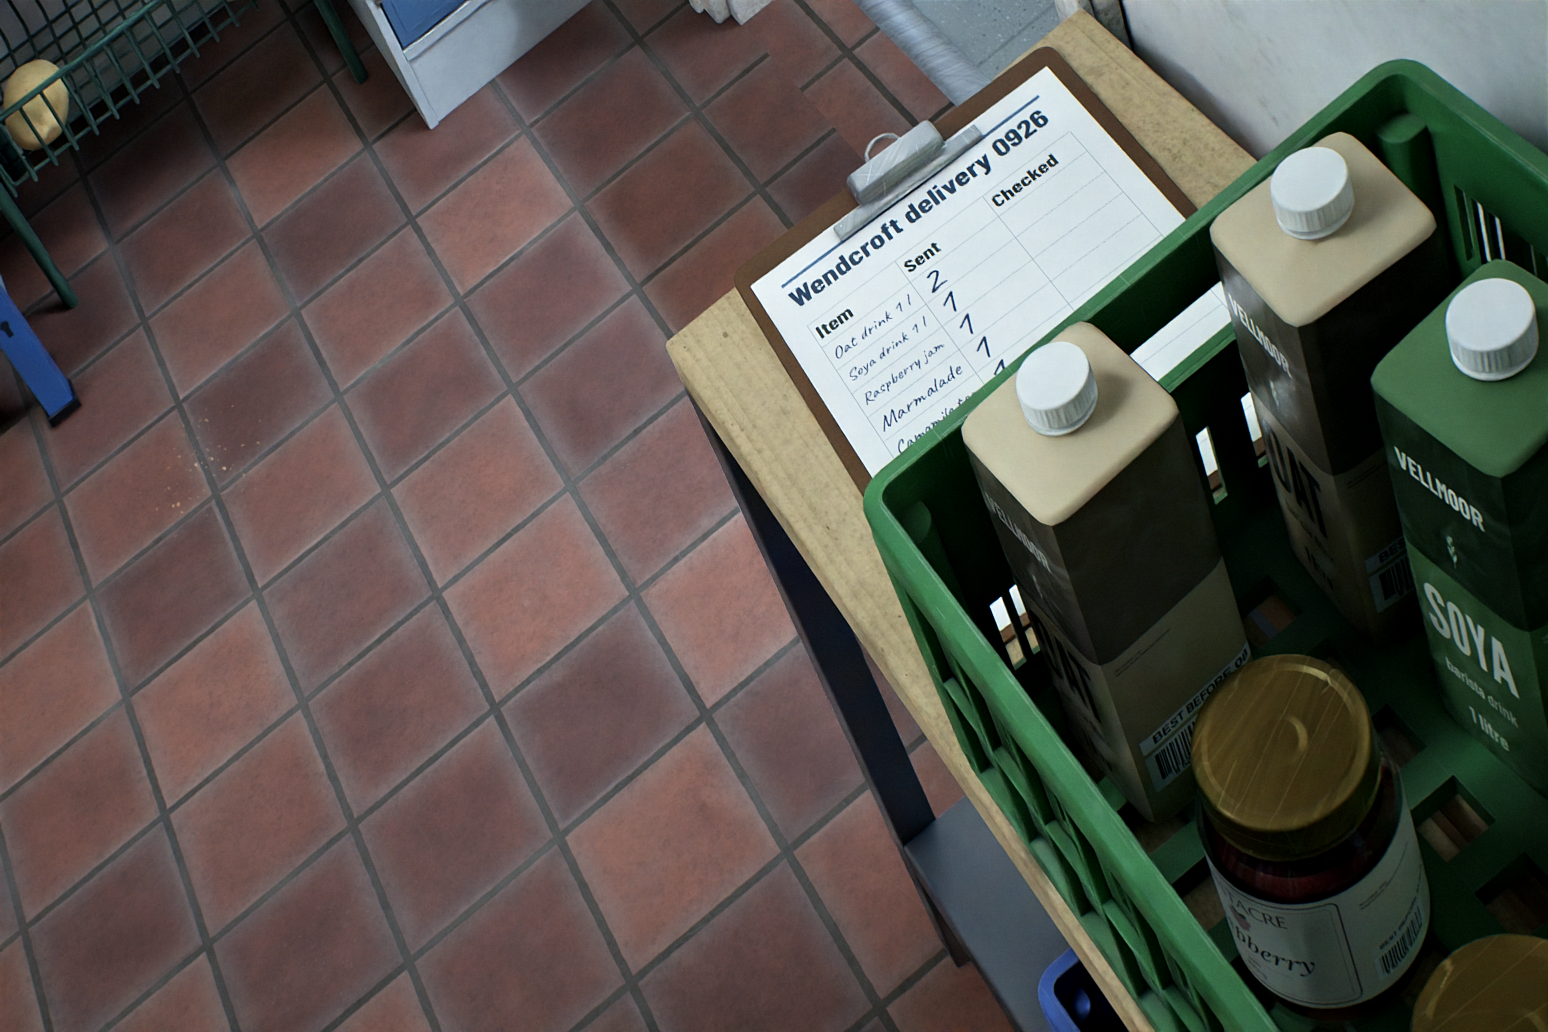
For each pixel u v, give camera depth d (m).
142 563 2.371
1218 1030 0.863
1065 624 0.977
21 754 2.275
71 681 2.308
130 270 2.687
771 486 1.274
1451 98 1.003
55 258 2.763
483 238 2.460
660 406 2.201
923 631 1.020
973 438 0.962
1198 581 0.977
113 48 2.708
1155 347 1.217
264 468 2.382
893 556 0.980
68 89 2.573
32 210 2.845
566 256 2.387
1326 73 1.201
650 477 2.151
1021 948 1.546
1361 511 0.997
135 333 2.610
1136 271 1.017
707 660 1.993
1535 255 0.996
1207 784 0.903
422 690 2.108
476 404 2.308
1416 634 1.047
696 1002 1.797
